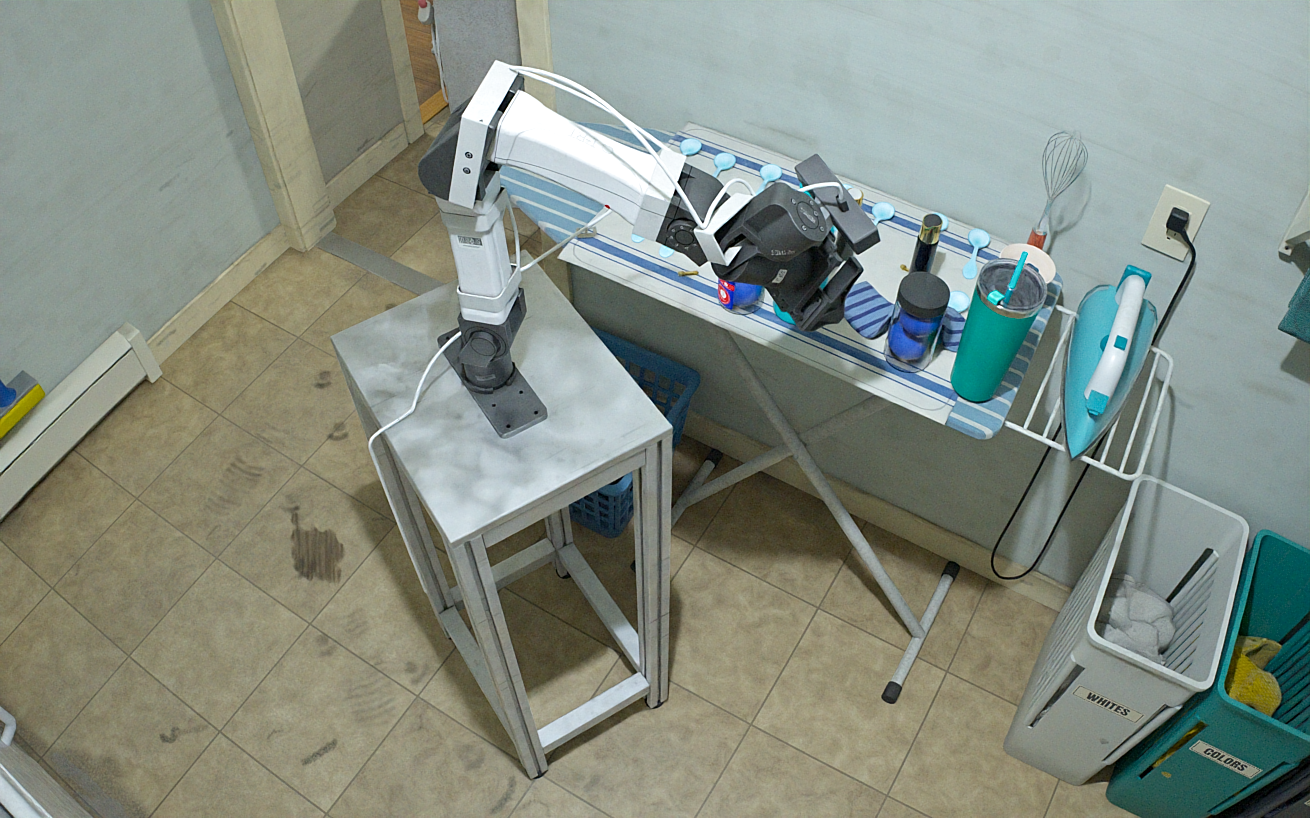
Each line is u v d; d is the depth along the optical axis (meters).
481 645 1.458
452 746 1.955
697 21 1.587
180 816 1.841
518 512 1.225
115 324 2.408
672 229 1.004
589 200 1.608
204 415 2.485
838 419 1.773
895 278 1.493
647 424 1.295
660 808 1.877
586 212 1.590
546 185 1.634
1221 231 1.324
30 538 2.247
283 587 2.178
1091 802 1.850
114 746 1.928
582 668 2.063
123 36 2.064
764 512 2.298
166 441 2.433
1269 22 1.083
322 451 2.413
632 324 2.261
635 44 1.690
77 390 2.297
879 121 1.536
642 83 1.746
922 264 1.429
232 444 2.427
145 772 1.896
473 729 1.978
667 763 1.934
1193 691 1.448
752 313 1.448
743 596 2.165
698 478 2.324
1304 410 1.434
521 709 1.637
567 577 2.190
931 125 1.489
